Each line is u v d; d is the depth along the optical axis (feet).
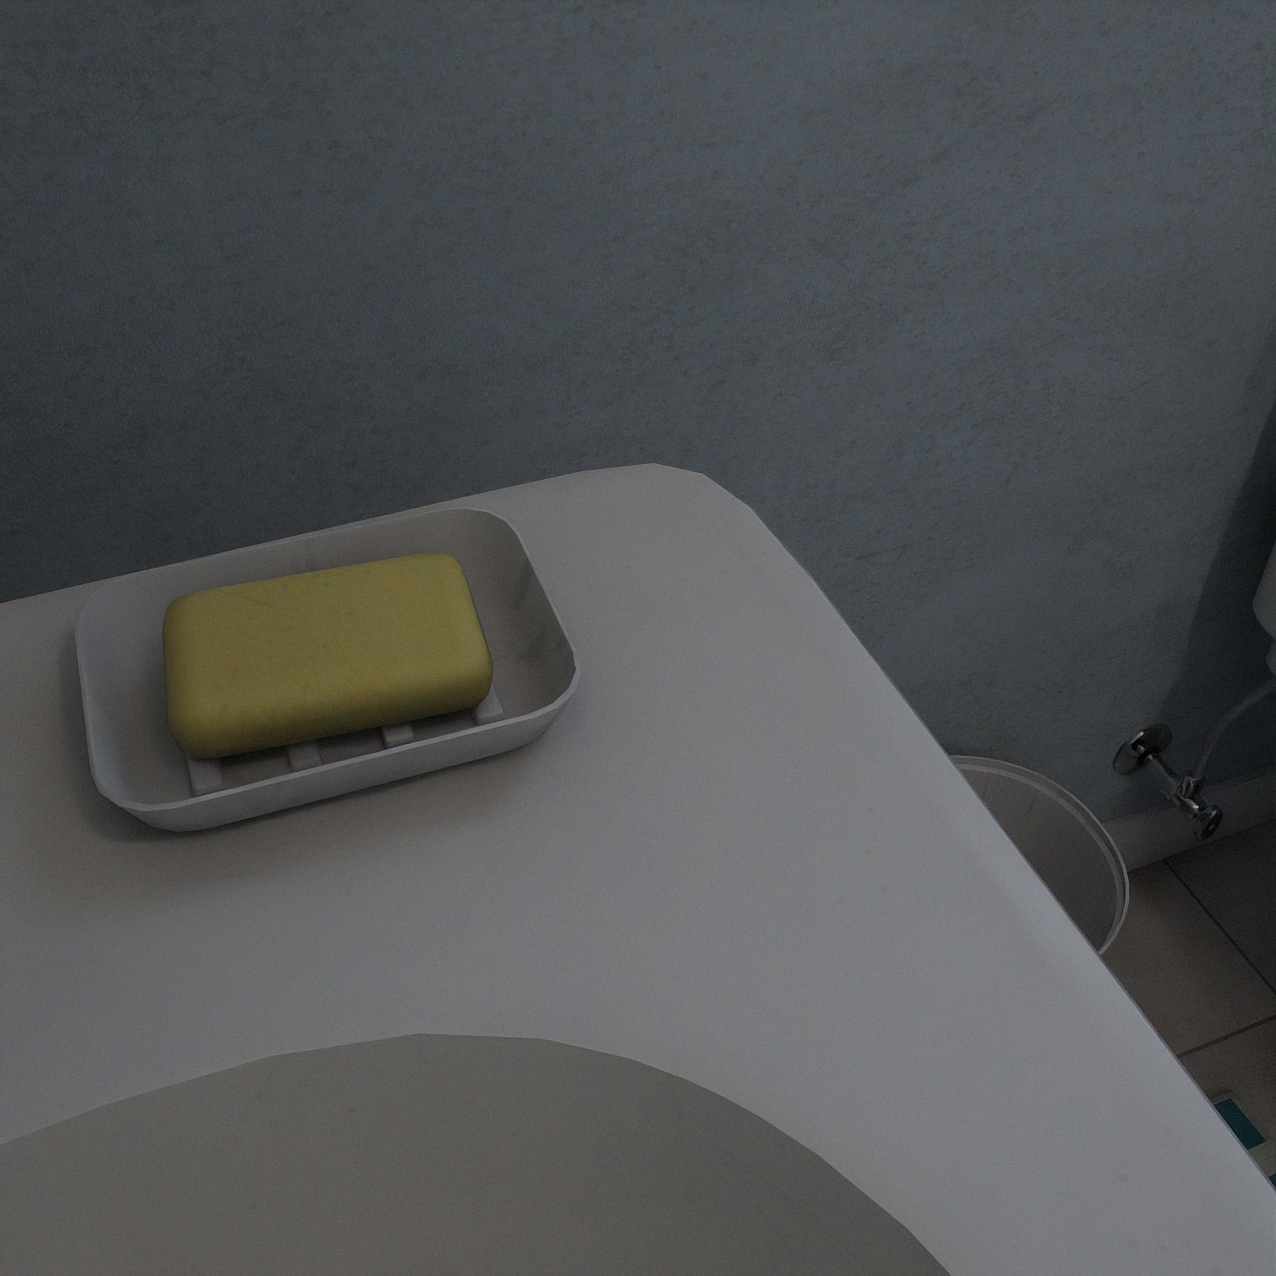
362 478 2.394
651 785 1.199
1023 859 1.146
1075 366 2.904
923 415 2.825
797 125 2.267
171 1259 1.103
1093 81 2.439
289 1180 1.100
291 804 1.146
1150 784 4.276
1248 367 3.126
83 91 1.820
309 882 1.118
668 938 1.086
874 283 2.548
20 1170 0.983
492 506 1.463
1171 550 3.486
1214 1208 0.933
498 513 1.455
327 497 2.392
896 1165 0.958
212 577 1.301
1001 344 2.778
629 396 2.501
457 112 2.033
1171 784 3.973
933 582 3.198
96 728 1.146
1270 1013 4.178
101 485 2.209
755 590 1.380
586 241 2.258
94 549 2.282
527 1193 1.144
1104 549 3.372
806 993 1.053
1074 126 2.488
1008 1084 1.002
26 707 1.251
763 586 1.381
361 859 1.136
